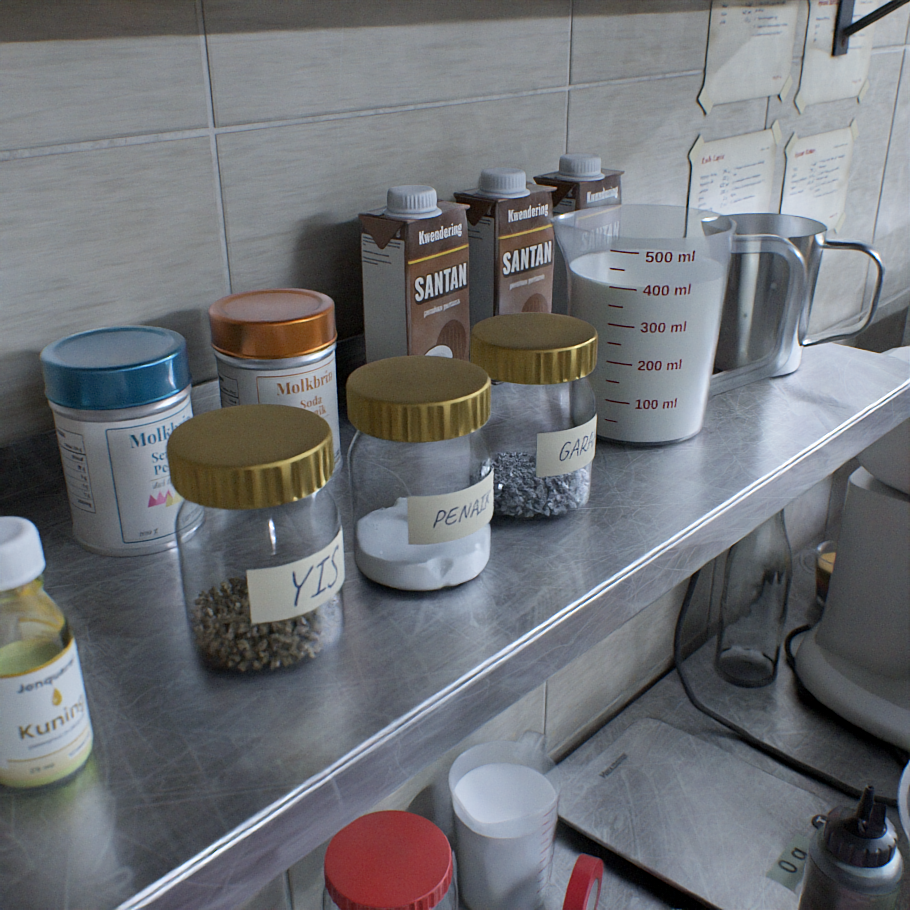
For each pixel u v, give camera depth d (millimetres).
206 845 306
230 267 567
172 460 355
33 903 287
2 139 458
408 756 366
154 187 519
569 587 434
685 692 1091
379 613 417
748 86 912
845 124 1079
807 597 1257
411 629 406
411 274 561
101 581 440
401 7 602
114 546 457
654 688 1097
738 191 952
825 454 582
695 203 902
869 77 1089
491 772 849
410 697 368
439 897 696
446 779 871
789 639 1150
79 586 437
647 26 781
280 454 352
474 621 411
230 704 365
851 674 1057
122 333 466
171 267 539
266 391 493
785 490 554
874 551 1028
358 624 410
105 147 496
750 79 911
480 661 387
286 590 364
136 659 389
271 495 349
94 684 376
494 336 466
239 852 315
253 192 563
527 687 413
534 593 430
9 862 300
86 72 478
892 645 1045
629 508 498
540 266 643
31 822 315
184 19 506
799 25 949
